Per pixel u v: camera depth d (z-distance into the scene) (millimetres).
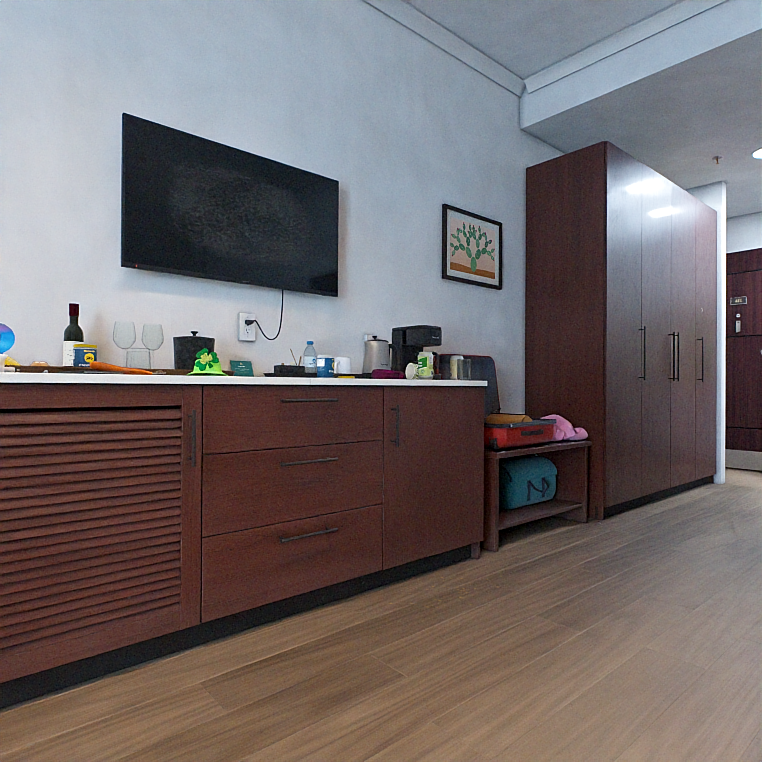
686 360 4159
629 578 2308
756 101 3324
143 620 1527
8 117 1776
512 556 2598
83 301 1923
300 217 2437
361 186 2769
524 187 3733
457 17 3004
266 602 1785
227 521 1695
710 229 4513
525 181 3741
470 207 3347
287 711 1352
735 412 5396
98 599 1455
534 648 1685
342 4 2689
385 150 2879
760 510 3607
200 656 1624
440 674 1530
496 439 2689
